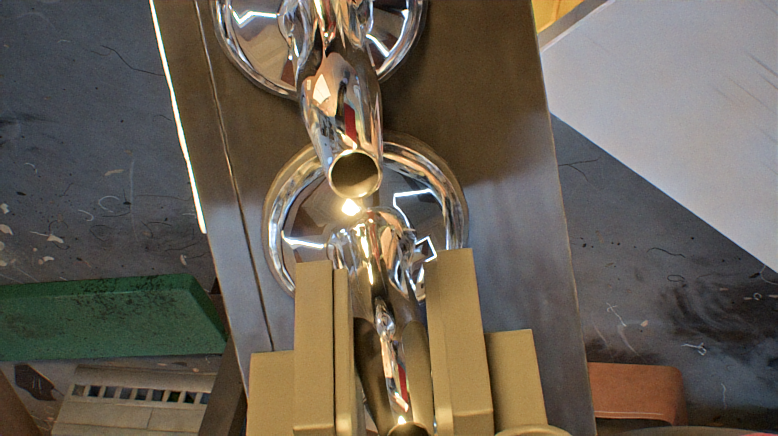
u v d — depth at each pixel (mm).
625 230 2210
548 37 870
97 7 2097
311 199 287
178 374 2683
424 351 250
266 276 300
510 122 294
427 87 290
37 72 2215
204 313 2503
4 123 2310
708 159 905
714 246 2196
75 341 2637
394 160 287
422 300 297
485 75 290
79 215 2434
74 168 2353
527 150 296
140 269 2503
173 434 2609
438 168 292
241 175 293
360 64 239
